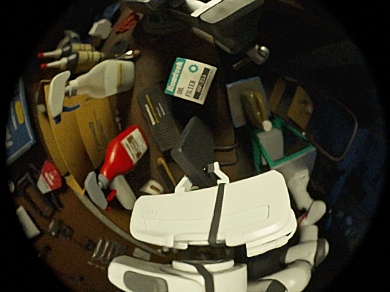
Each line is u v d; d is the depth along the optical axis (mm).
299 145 1296
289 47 655
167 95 274
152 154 425
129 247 500
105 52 213
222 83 287
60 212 156
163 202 138
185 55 253
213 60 256
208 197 125
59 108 78
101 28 119
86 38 146
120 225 535
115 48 207
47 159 157
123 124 376
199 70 195
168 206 131
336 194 744
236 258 2859
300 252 142
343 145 1036
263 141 1018
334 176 851
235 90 706
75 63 111
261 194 103
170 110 287
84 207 321
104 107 311
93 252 215
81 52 109
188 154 151
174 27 186
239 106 757
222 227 95
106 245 321
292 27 210
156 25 167
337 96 677
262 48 130
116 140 266
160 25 167
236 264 72
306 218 335
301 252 139
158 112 288
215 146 384
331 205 809
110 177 221
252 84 664
